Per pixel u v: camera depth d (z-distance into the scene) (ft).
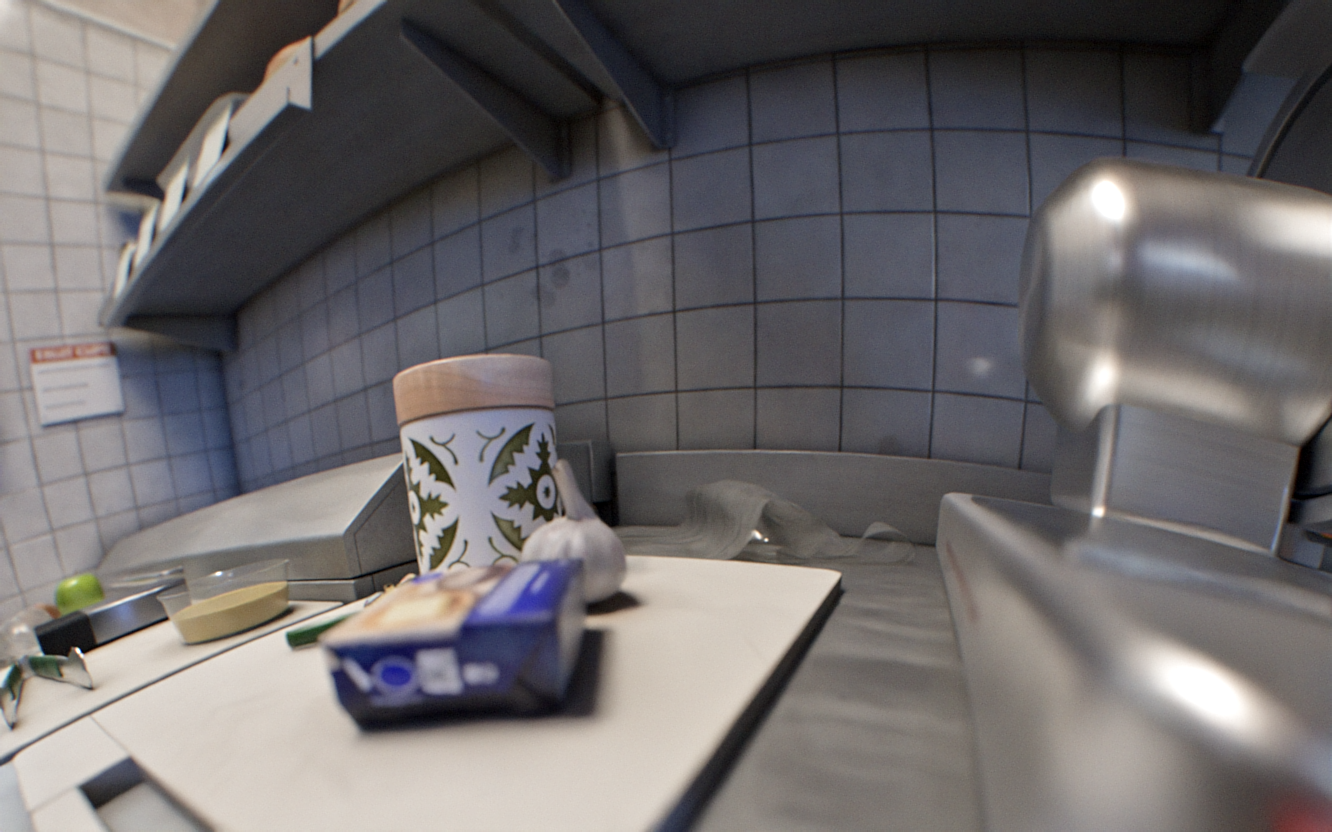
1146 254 0.459
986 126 1.069
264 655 0.796
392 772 0.447
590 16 0.930
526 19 0.929
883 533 1.927
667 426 2.159
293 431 3.122
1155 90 0.739
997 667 0.327
